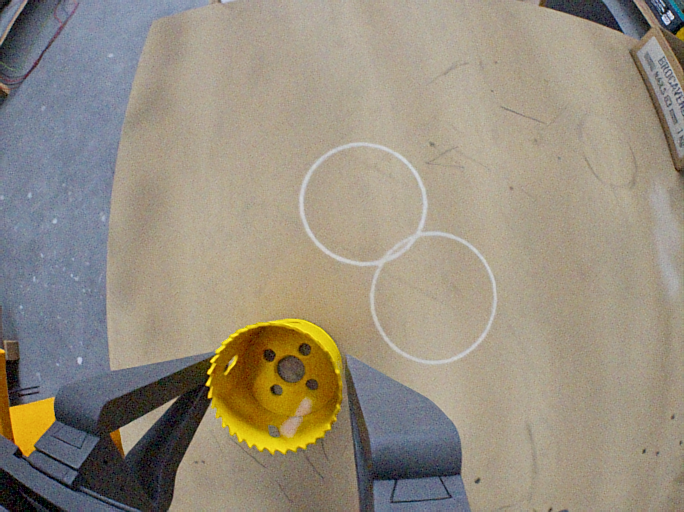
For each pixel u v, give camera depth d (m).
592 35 0.200
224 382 0.128
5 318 0.901
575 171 0.178
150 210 0.175
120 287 0.168
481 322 0.164
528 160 0.179
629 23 1.146
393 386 0.093
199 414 0.112
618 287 0.166
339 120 0.182
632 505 0.137
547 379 0.158
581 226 0.172
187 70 0.191
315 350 0.156
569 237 0.171
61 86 1.072
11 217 0.971
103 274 0.930
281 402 0.152
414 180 0.176
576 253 0.169
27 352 0.882
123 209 0.175
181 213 0.174
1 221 0.969
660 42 0.154
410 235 0.172
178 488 0.149
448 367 0.161
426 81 0.187
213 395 0.115
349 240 0.171
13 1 0.966
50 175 0.995
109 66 1.073
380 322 0.165
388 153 0.179
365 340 0.163
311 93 0.186
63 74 1.085
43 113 1.051
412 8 0.198
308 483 0.151
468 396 0.158
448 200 0.174
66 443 0.056
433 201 0.174
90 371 0.878
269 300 0.167
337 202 0.175
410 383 0.160
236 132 0.182
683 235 0.171
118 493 0.062
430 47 0.192
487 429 0.155
